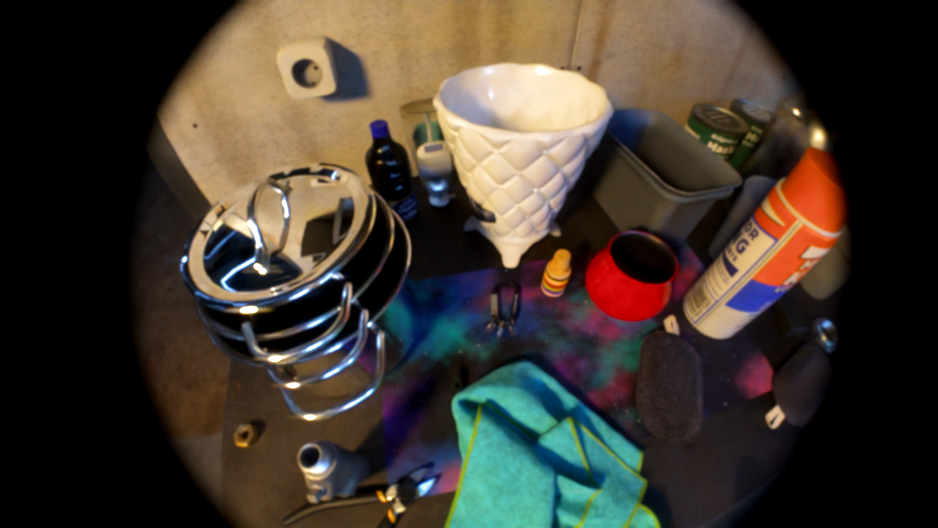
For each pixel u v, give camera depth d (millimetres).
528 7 420
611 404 346
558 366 373
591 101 364
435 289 436
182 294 1459
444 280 446
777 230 269
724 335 385
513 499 268
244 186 293
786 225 259
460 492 282
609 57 509
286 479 293
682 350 367
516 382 327
